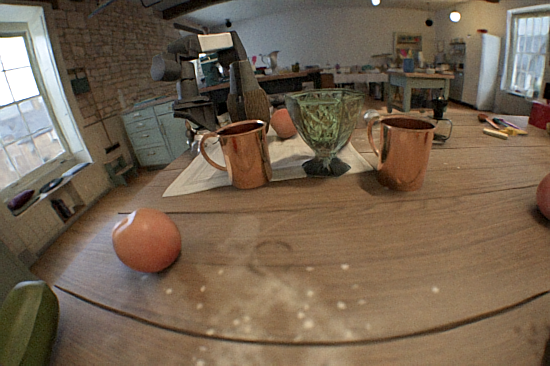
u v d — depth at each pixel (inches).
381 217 9.66
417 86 69.46
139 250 6.78
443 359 3.74
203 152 14.43
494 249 6.24
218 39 21.92
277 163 16.75
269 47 234.42
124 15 92.65
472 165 12.22
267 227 10.37
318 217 10.48
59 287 7.35
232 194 13.62
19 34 43.05
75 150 79.40
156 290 7.50
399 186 11.05
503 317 3.92
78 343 4.92
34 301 4.16
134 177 102.97
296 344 5.36
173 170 18.99
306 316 6.10
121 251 6.67
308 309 6.31
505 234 6.62
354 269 7.42
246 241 9.68
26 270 33.06
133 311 6.55
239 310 6.58
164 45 139.53
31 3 36.26
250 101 19.93
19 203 45.19
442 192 10.35
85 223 67.96
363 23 204.66
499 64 113.66
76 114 71.52
